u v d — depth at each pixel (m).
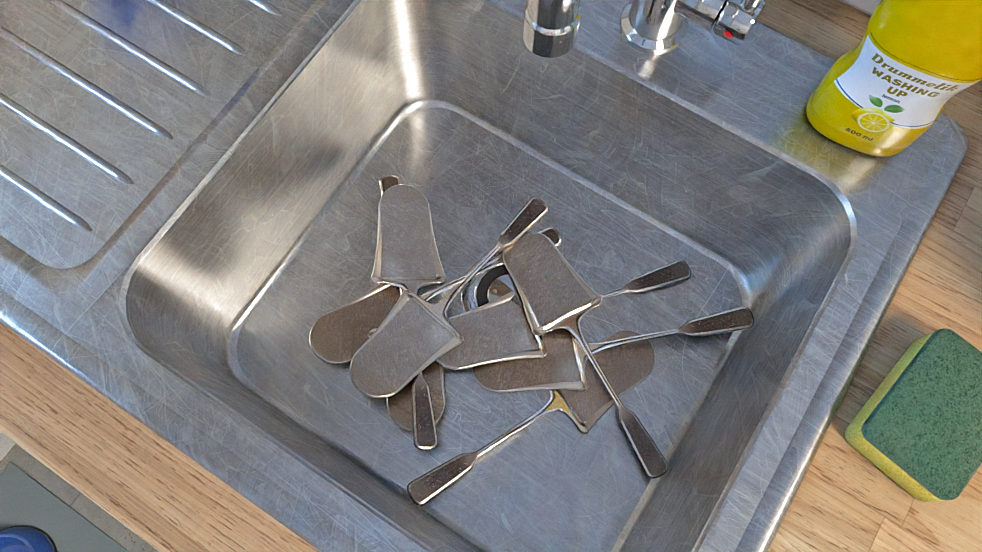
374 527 0.478
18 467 1.375
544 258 0.709
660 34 0.577
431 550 0.476
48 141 0.574
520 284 0.699
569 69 0.622
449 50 0.698
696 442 0.614
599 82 0.613
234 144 0.567
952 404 0.473
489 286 0.708
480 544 0.636
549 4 0.318
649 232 0.728
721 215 0.666
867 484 0.488
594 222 0.731
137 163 0.568
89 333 0.519
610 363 0.685
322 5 0.606
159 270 0.562
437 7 0.653
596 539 0.638
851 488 0.488
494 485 0.652
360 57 0.653
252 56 0.598
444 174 0.748
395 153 0.756
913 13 0.440
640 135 0.639
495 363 0.681
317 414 0.672
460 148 0.757
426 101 0.772
